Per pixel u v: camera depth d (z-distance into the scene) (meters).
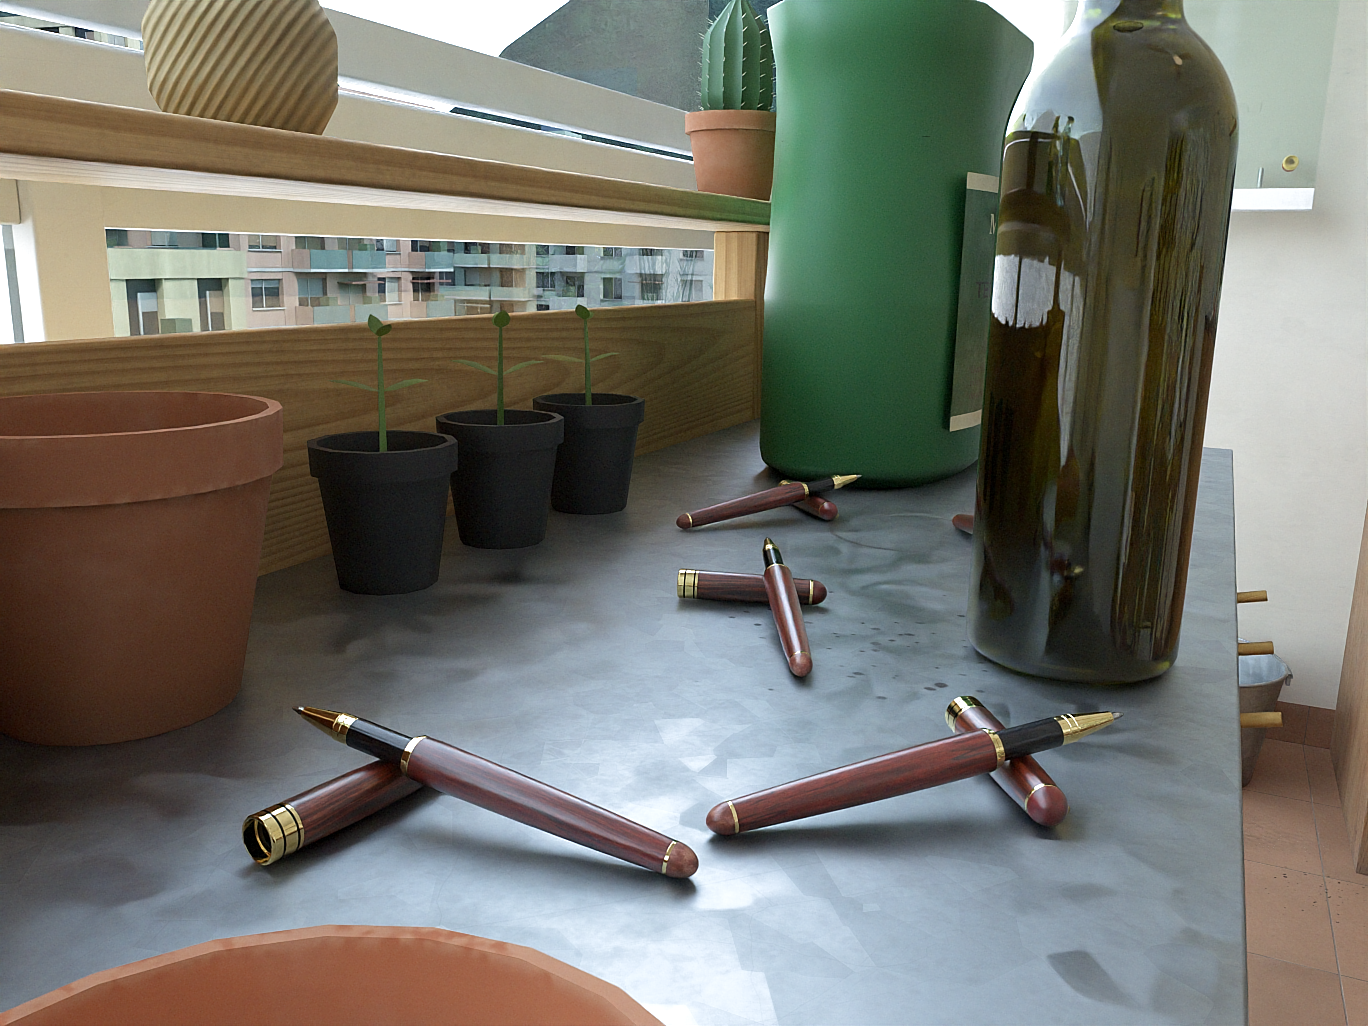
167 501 0.317
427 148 0.757
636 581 0.513
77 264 0.563
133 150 0.355
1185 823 0.298
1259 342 2.324
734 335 0.985
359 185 0.449
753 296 1.021
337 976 0.205
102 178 0.422
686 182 1.119
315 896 0.257
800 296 0.699
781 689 0.386
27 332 0.557
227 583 0.345
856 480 0.721
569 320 0.733
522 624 0.450
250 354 0.494
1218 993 0.228
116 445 0.303
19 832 0.283
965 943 0.244
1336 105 2.189
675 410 0.893
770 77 0.892
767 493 0.630
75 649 0.320
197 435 0.317
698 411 0.933
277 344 0.508
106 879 0.263
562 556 0.553
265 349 0.502
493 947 0.204
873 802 0.306
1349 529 2.317
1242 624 2.440
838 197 0.681
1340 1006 1.569
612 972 0.232
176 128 0.368
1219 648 0.436
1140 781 0.322
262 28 0.428
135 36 0.603
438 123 0.765
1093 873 0.273
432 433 0.516
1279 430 2.338
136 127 0.355
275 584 0.499
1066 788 0.317
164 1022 0.196
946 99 0.683
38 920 0.246
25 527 0.304
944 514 0.661
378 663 0.404
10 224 0.541
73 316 0.564
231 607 0.351
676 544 0.580
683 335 0.891
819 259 0.690
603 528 0.612
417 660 0.408
